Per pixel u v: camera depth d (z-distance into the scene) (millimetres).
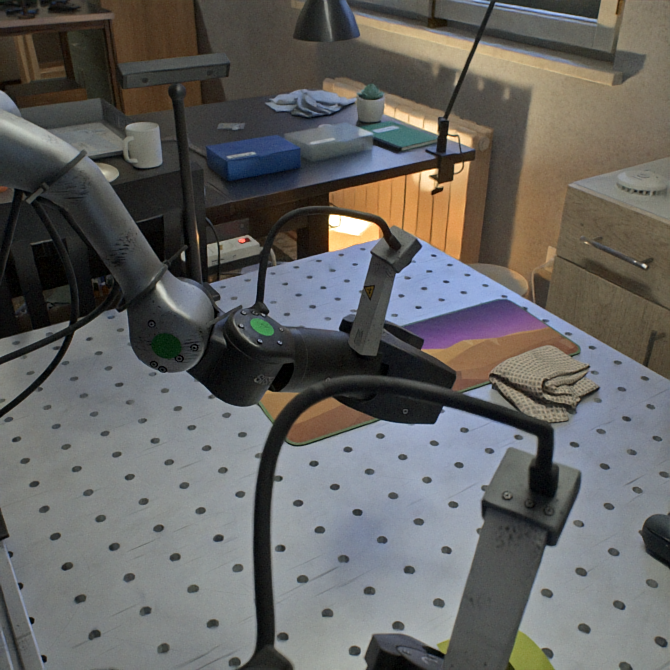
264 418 1018
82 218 588
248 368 646
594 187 1593
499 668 318
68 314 1804
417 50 2539
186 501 881
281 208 1682
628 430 997
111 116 2061
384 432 992
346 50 2900
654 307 1508
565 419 1012
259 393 673
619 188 1560
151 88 4052
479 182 2379
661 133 1839
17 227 1217
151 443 972
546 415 1012
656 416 1024
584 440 979
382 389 306
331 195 3066
